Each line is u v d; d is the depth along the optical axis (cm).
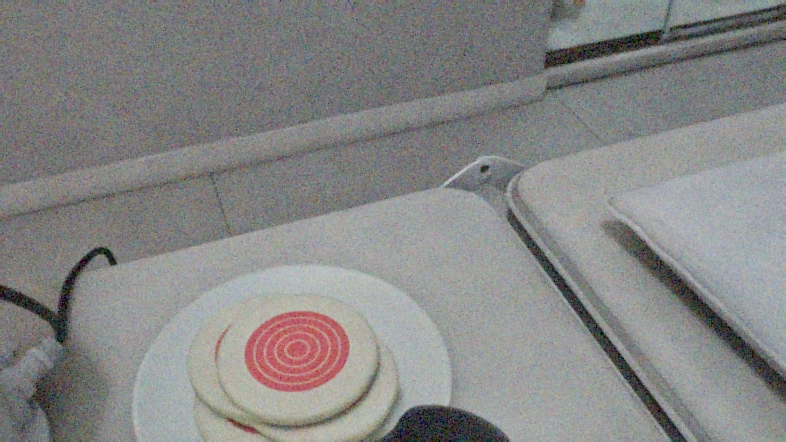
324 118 176.5
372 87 176.2
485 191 168.9
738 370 54.4
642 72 207.7
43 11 139.7
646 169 71.8
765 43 220.0
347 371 46.8
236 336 48.9
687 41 210.5
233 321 51.2
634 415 52.1
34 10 139.1
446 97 184.6
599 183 70.2
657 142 75.8
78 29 144.0
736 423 51.5
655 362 56.5
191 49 154.6
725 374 54.2
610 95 198.9
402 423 33.4
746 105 195.2
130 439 49.6
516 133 185.9
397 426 33.6
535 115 191.8
